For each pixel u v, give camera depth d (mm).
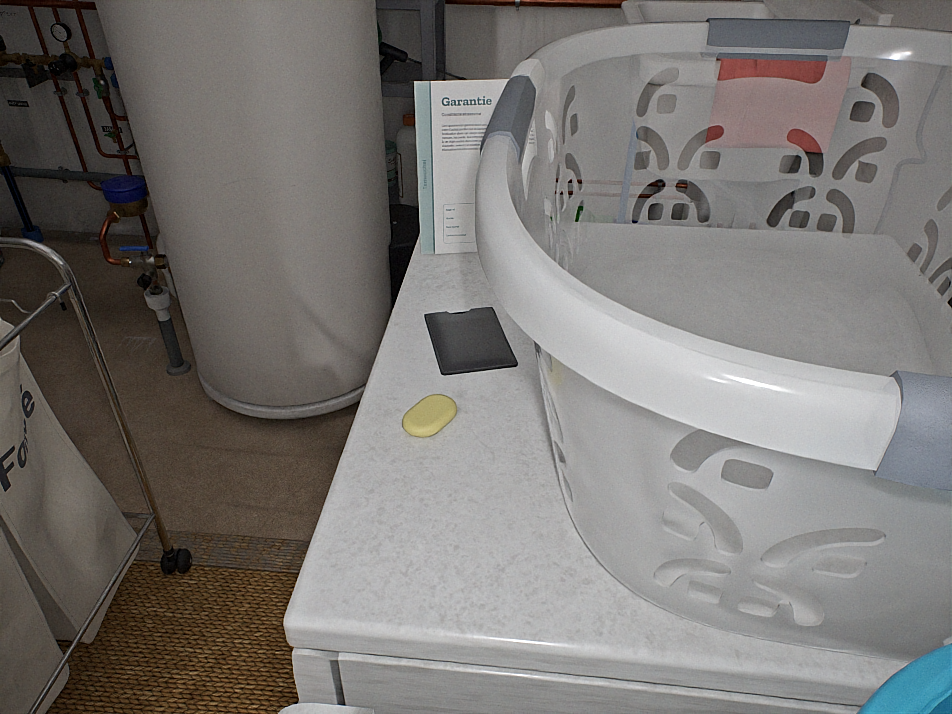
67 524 1218
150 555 1530
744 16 1651
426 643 441
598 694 454
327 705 403
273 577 1488
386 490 533
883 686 287
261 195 1483
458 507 520
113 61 1449
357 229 1644
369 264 1725
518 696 465
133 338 2189
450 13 2177
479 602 456
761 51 739
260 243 1544
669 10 1659
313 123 1445
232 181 1462
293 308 1651
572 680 450
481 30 2196
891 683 287
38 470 1119
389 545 492
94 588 1269
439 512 516
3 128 2545
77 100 2457
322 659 463
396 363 661
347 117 1498
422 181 777
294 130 1432
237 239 1538
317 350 1737
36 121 2517
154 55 1342
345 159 1536
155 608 1430
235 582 1479
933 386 250
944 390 249
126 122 2484
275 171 1462
